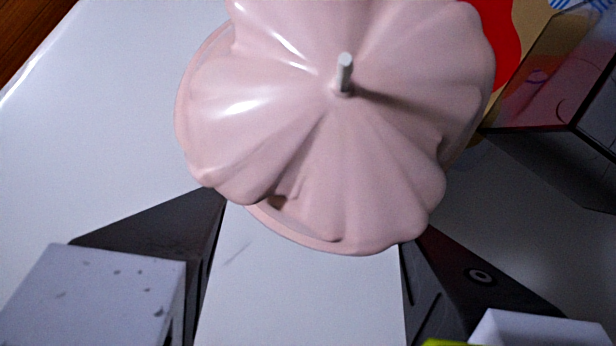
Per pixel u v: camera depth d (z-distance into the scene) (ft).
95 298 0.212
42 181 0.757
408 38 0.272
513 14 0.769
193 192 0.406
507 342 0.241
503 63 0.770
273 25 0.272
